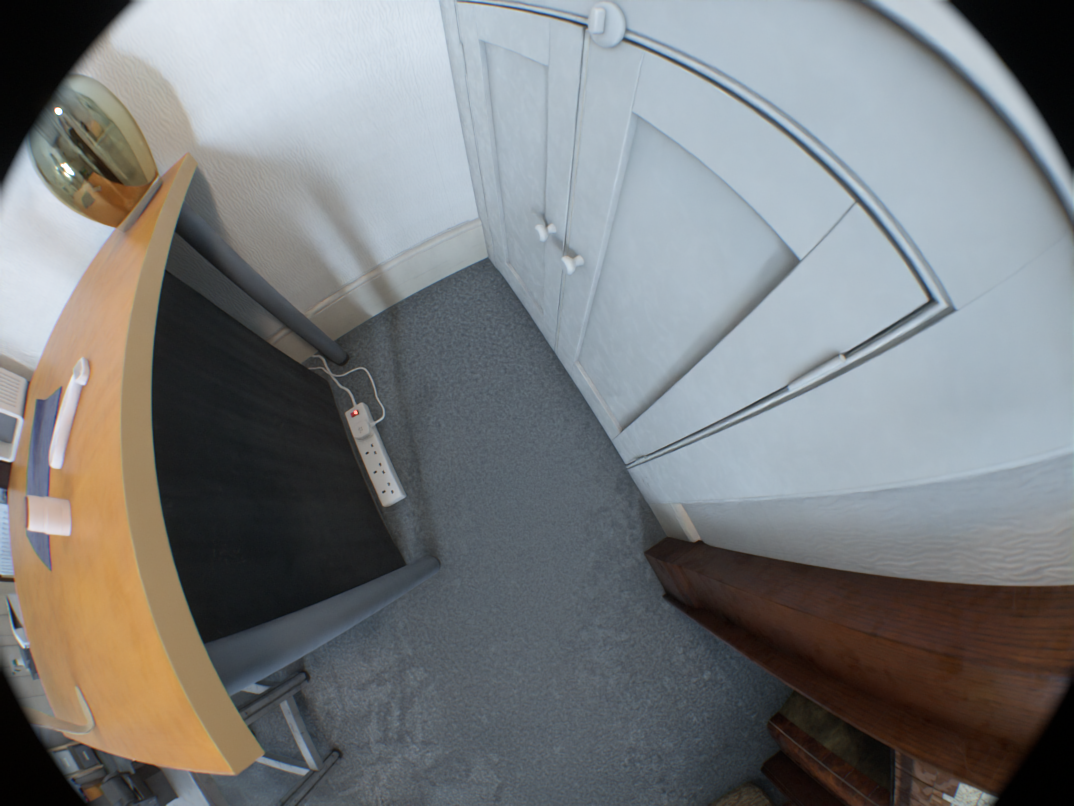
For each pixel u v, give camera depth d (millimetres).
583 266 490
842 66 58
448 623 759
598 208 363
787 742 535
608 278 465
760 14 67
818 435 237
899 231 98
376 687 705
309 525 493
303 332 700
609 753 662
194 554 236
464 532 814
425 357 921
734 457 383
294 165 424
